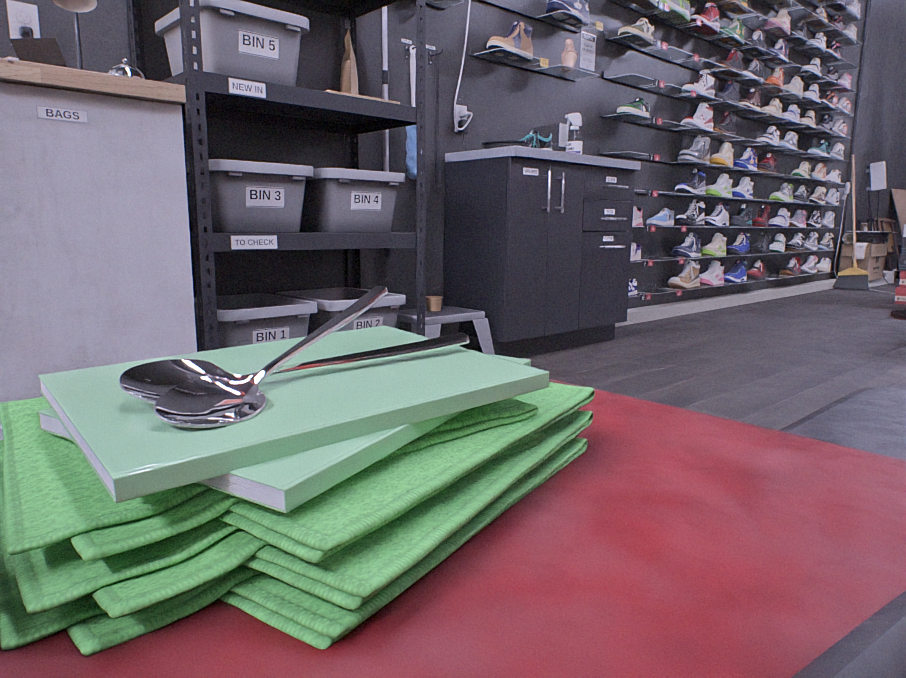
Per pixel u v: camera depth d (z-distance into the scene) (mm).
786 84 5189
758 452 431
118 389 328
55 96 1337
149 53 1999
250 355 399
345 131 2484
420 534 269
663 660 223
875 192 7141
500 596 260
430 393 326
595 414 514
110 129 1414
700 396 2256
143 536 243
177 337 1572
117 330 1478
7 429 347
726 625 243
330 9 2373
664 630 240
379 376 355
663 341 3332
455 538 296
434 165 2830
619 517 331
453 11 2786
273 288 2387
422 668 217
